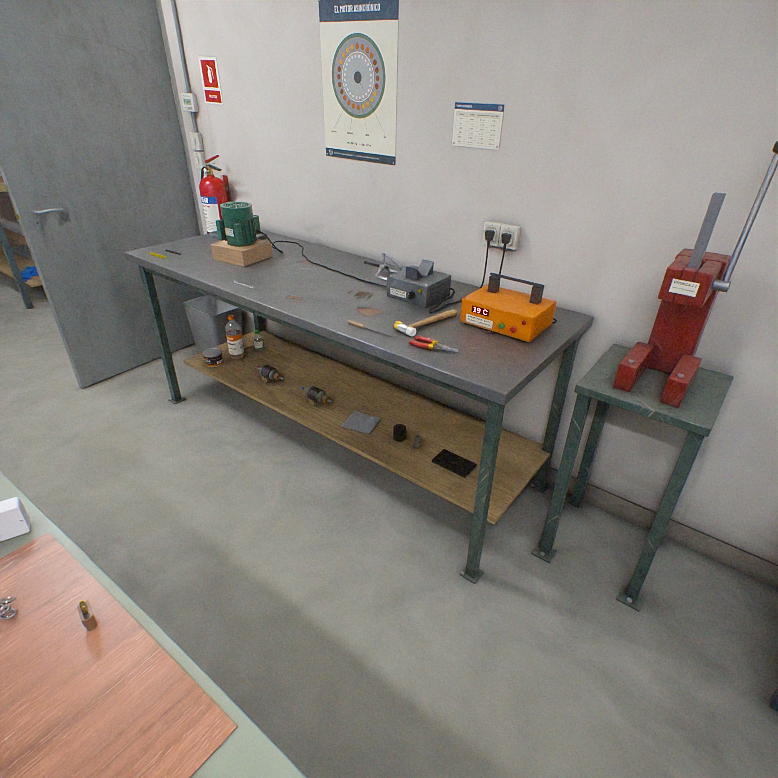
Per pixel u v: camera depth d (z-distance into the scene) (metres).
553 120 1.819
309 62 2.341
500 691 1.644
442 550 2.117
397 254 2.473
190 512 2.272
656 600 1.944
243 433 2.773
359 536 2.171
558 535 2.201
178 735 0.717
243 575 1.995
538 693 1.643
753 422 1.824
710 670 1.726
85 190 2.791
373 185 2.396
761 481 1.889
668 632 1.835
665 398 1.612
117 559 2.052
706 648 1.790
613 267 1.893
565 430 2.299
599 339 2.034
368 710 1.587
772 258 1.605
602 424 2.105
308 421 2.500
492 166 2.016
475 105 1.960
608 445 2.200
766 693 1.671
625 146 1.718
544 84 1.792
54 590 0.909
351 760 1.476
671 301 1.683
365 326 1.869
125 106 2.824
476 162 2.049
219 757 0.698
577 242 1.935
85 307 2.979
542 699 1.628
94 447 2.648
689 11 1.497
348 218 2.570
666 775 1.470
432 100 2.058
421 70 2.037
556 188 1.903
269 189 2.832
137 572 2.001
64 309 2.892
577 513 2.315
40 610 0.876
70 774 0.680
